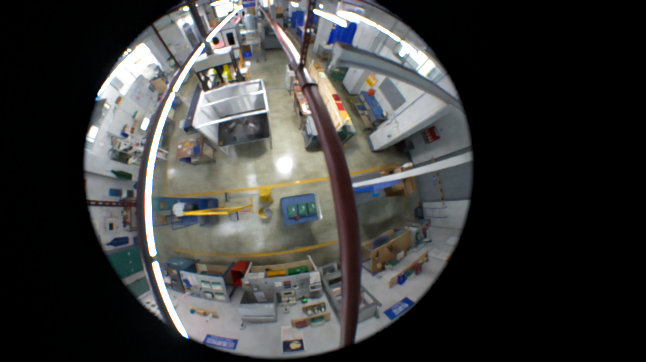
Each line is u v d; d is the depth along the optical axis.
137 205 0.547
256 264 2.474
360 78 3.031
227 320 1.044
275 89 3.945
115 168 1.837
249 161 3.197
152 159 0.753
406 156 3.244
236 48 4.044
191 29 3.161
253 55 4.841
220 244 2.601
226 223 2.761
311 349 0.497
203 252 2.511
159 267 1.627
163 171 3.132
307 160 3.196
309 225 2.751
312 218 2.027
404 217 2.656
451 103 0.320
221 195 2.954
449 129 1.426
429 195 2.376
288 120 3.542
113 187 1.790
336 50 0.254
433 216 2.057
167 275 1.549
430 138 2.146
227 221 2.775
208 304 1.360
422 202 2.592
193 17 0.789
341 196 0.394
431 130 2.050
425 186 2.564
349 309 0.253
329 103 2.357
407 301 0.625
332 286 1.526
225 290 1.621
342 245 0.364
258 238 2.671
